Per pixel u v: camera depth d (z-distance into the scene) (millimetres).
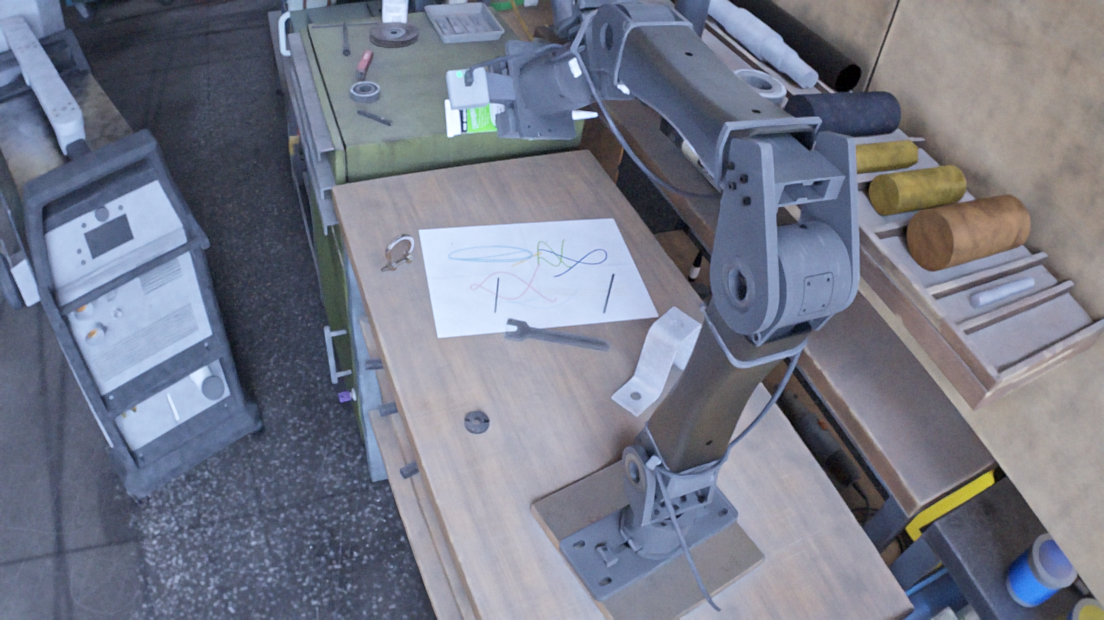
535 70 696
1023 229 500
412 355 897
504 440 827
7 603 1236
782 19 721
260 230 2195
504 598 692
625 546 726
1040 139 507
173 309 1300
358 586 1457
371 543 1535
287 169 2430
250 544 1479
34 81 1081
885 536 834
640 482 654
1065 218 500
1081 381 507
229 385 1513
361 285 974
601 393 894
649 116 1286
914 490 780
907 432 842
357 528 1555
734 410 591
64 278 1069
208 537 1469
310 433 1711
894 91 647
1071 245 499
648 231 1131
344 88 1231
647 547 707
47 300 1001
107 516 1445
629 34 548
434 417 836
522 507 769
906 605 724
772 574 743
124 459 1354
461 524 744
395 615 1425
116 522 1441
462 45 1398
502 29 1422
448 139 1174
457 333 932
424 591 1474
